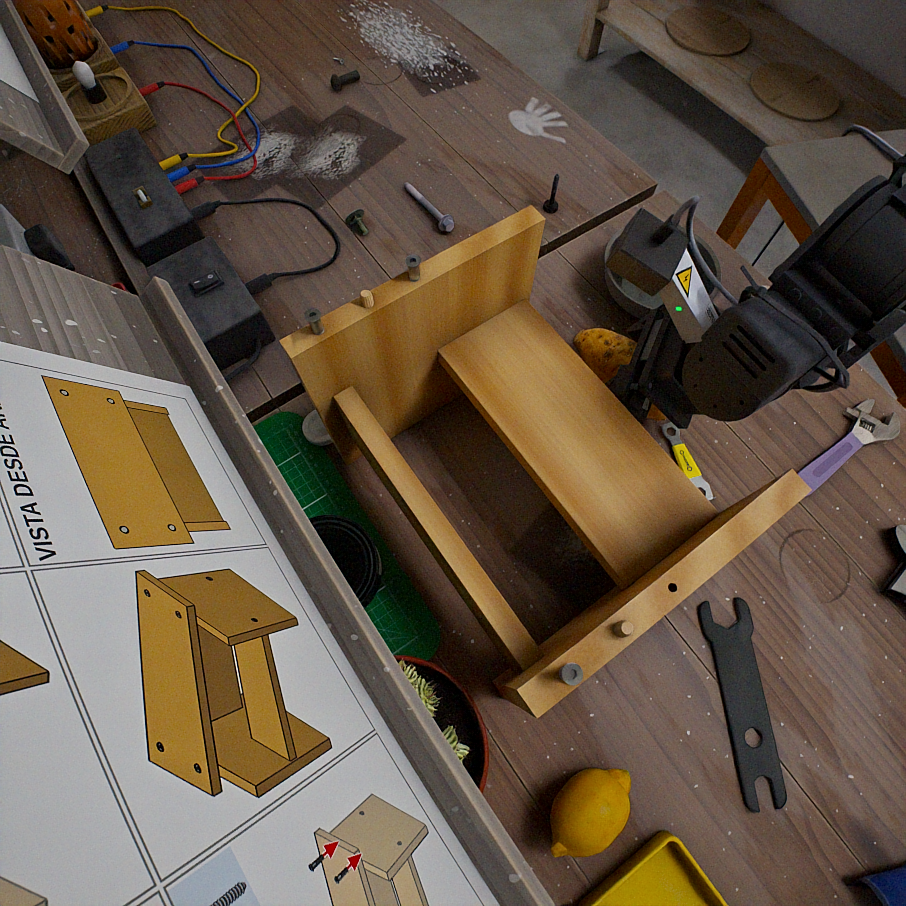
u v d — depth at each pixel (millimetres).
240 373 531
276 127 670
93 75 619
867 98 1657
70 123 303
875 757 400
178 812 115
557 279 575
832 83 1682
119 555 151
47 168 648
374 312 337
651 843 373
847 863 373
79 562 139
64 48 646
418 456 498
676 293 366
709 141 1812
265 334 524
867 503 481
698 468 494
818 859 374
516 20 2083
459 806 176
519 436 395
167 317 251
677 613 445
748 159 1780
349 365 367
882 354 642
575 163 644
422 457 497
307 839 135
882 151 738
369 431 375
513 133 664
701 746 406
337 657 194
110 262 586
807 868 372
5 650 110
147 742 121
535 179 633
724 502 481
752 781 393
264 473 219
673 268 352
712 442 504
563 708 417
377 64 720
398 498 388
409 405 473
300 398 520
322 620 202
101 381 195
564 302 564
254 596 183
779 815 387
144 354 231
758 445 503
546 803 392
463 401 519
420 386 456
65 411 171
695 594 450
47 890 88
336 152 651
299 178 634
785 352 292
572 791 364
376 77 708
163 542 167
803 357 297
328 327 332
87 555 143
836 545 466
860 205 286
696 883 368
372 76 709
